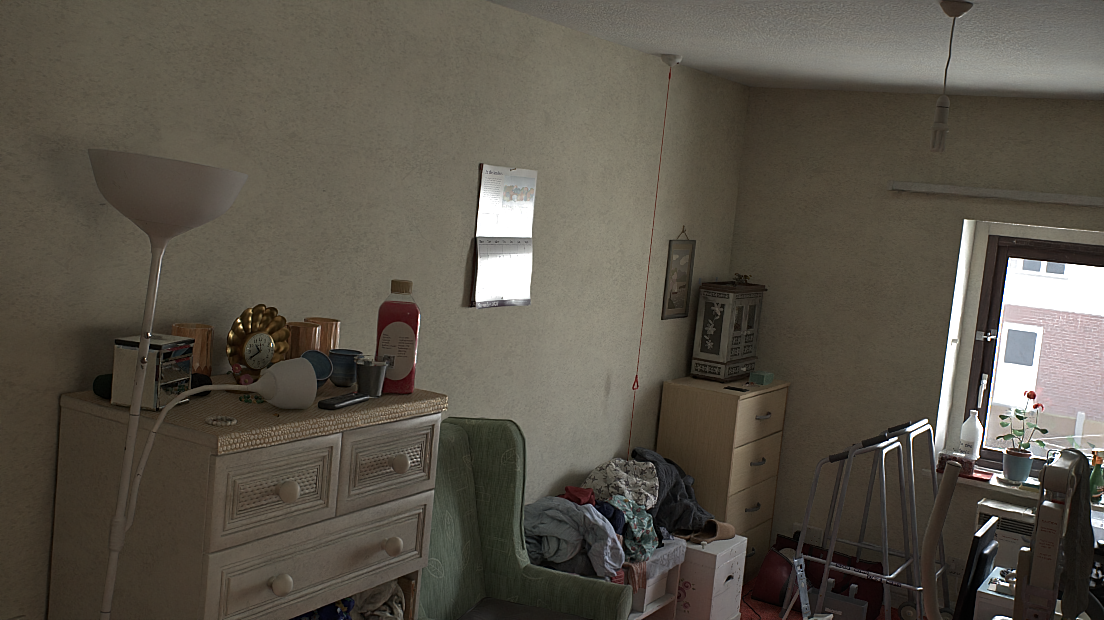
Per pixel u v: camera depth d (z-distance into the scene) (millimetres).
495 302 4029
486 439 3743
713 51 4505
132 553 2491
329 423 2619
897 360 5416
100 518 2540
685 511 4902
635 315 5004
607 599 3533
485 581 3740
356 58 3287
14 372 2508
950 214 5271
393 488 2877
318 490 2634
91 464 2549
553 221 4319
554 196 4301
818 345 5605
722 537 4910
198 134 2843
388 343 2922
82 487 2567
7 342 2485
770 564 5321
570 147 4352
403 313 2919
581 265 4543
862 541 5420
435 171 3667
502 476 3732
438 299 3771
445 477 3597
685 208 5291
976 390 5482
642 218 4937
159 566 2449
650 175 4947
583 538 4229
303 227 3195
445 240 3760
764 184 5715
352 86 3288
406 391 2948
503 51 3897
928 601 2912
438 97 3629
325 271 3295
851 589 5074
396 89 3453
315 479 2623
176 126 2784
